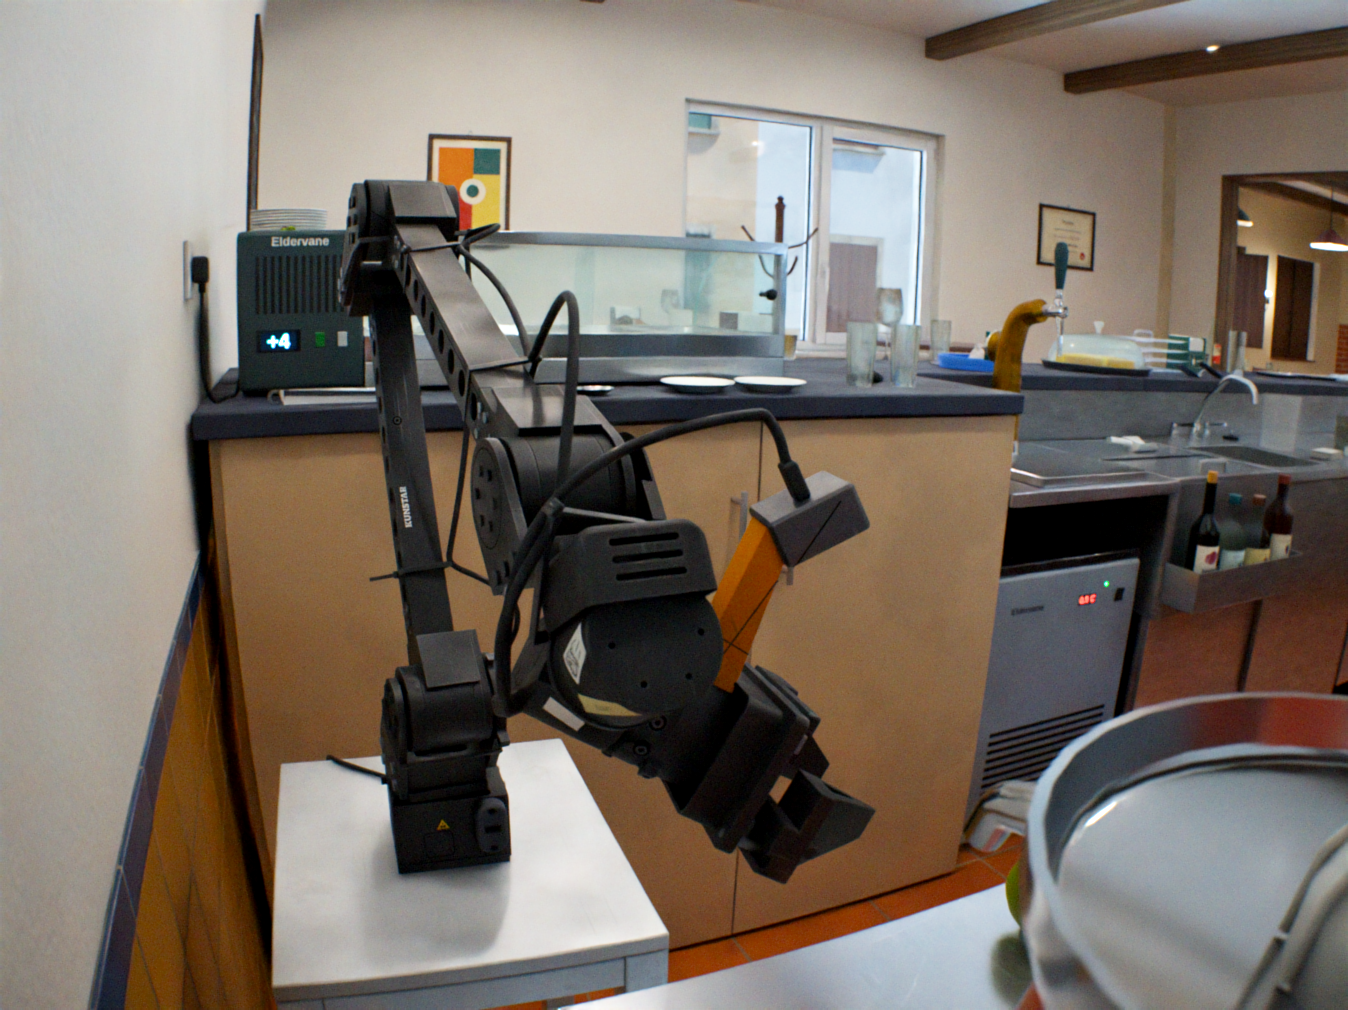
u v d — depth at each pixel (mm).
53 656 475
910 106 4868
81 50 529
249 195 2859
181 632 1007
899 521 1710
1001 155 5164
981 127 5072
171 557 1010
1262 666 2335
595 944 655
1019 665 1987
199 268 1225
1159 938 165
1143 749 220
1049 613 1990
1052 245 5430
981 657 1867
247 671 1319
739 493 1570
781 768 395
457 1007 627
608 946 656
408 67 3876
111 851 544
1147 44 4350
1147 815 206
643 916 691
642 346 1600
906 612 1762
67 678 501
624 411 1442
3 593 394
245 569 1290
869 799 1834
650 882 1674
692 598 371
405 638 1404
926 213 5095
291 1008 582
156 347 953
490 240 1464
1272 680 2377
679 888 1702
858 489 1660
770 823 400
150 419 904
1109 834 198
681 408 1476
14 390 428
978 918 524
